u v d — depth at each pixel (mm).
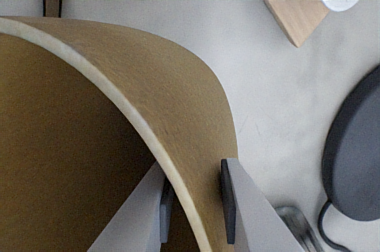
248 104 350
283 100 359
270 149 380
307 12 304
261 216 80
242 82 338
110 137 253
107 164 250
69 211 223
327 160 394
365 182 404
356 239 483
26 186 202
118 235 71
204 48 315
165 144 93
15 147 193
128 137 266
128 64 107
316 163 406
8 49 147
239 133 361
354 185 403
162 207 91
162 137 93
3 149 186
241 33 318
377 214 438
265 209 84
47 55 173
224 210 104
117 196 248
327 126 388
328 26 338
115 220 77
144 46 131
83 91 221
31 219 204
